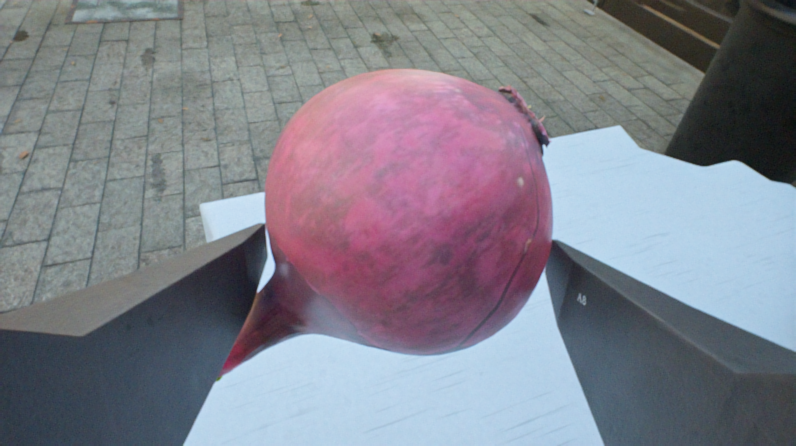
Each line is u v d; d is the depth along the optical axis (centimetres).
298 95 199.8
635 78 234.1
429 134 8.2
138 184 152.6
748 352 6.4
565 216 43.7
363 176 8.0
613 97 218.3
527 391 31.0
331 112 8.8
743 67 143.1
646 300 7.9
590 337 9.2
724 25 220.7
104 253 131.2
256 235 10.6
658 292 8.3
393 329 9.0
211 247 9.3
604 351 8.7
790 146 145.8
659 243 42.0
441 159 8.0
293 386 30.1
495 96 10.3
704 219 44.8
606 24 284.7
